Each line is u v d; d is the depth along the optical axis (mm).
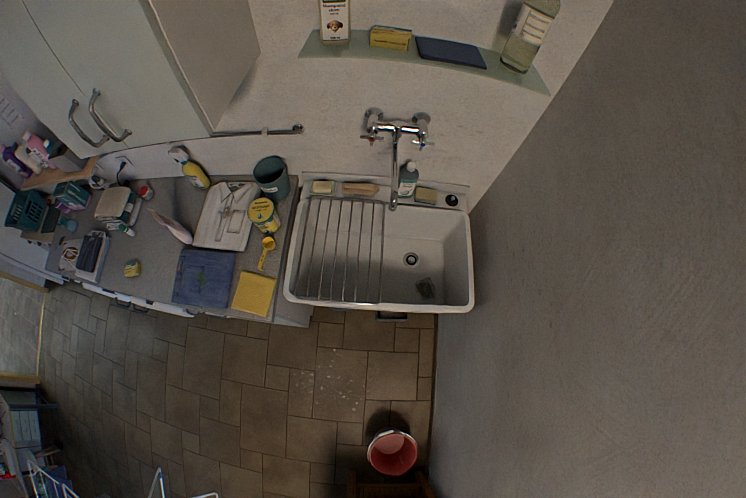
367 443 1507
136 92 291
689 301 218
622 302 379
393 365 1701
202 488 1243
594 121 447
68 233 947
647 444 215
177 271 907
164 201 1041
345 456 1465
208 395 1531
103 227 977
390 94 693
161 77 279
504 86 605
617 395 335
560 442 452
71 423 1150
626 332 355
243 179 1093
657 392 241
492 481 681
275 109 752
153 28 197
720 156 143
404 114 764
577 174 536
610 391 357
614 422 317
